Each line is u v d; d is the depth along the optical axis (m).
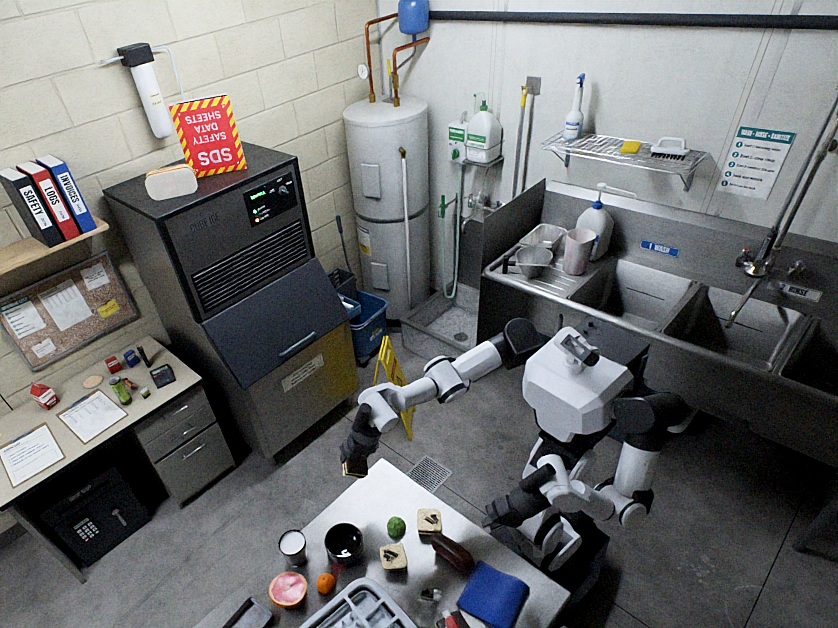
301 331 2.687
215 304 2.457
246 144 2.651
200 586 2.549
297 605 1.474
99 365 2.745
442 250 3.537
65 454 2.286
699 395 2.225
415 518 1.684
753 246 2.293
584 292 2.624
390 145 2.976
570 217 2.849
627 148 2.320
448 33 2.851
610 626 2.204
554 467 1.308
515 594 1.442
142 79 2.271
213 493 2.961
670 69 2.215
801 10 1.846
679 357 2.198
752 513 2.506
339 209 3.563
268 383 2.647
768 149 2.119
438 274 3.954
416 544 1.615
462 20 2.755
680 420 1.353
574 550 2.188
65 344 2.603
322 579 1.513
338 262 3.780
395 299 3.697
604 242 2.657
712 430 2.894
